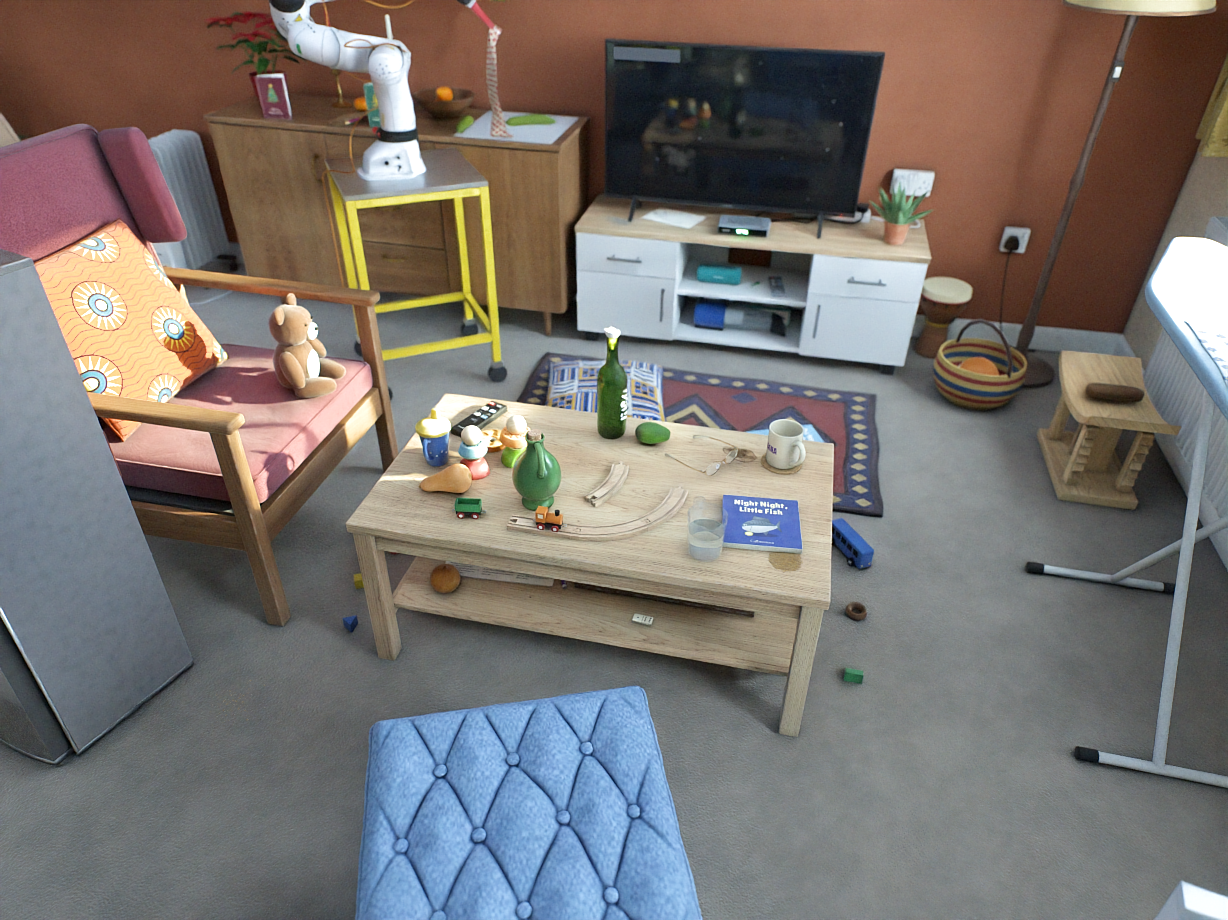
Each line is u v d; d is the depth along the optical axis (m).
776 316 3.434
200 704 2.016
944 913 1.643
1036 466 2.860
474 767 1.425
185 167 3.743
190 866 1.699
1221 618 2.298
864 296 3.169
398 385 3.240
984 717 2.016
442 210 3.314
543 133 3.204
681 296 3.519
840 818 1.797
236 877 1.681
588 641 2.188
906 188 3.272
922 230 3.265
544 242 3.295
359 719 1.984
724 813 1.801
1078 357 2.829
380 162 2.825
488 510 1.921
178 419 1.871
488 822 1.360
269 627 2.216
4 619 1.658
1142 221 3.219
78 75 3.832
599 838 1.328
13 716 1.802
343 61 2.673
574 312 3.790
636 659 2.141
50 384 1.603
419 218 3.355
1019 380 3.056
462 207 3.257
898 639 2.211
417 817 1.358
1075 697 2.070
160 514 2.087
